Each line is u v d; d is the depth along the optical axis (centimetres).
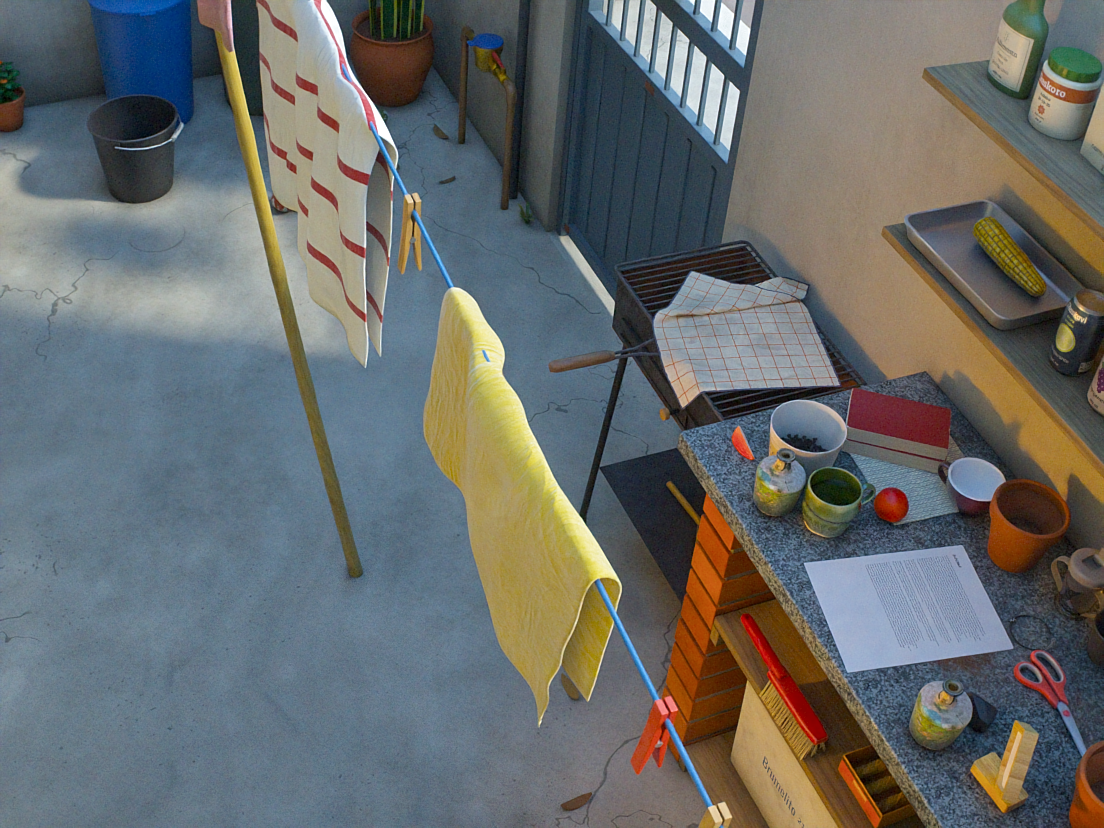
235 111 228.9
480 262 410.8
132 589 311.6
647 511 314.4
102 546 320.2
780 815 263.9
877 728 195.2
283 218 420.2
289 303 260.3
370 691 296.8
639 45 347.8
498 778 283.4
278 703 292.5
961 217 222.0
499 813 277.3
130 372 364.8
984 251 217.3
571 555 85.5
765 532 221.7
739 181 305.3
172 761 279.6
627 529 337.2
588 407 368.0
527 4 390.1
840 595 212.9
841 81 259.2
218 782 277.0
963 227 221.9
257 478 340.2
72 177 429.5
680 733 283.3
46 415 350.5
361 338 128.3
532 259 413.7
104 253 401.7
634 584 324.6
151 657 298.3
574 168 401.4
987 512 228.5
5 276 390.9
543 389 371.9
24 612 303.9
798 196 283.5
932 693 189.9
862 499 223.3
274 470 342.7
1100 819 176.5
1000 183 222.7
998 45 195.4
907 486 231.2
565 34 378.8
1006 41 193.2
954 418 245.2
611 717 296.7
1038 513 219.3
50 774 274.2
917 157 242.5
